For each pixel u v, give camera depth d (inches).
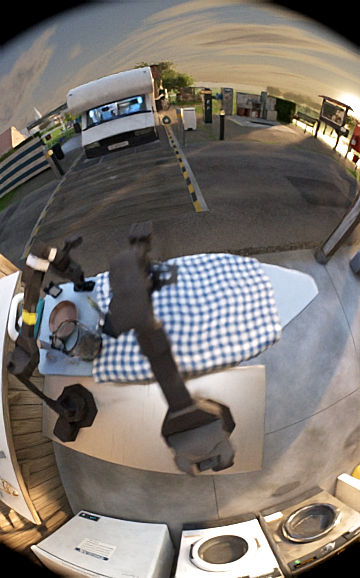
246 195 83.29
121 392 25.13
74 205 96.63
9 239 96.10
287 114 176.65
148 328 9.09
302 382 44.20
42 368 20.21
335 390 40.32
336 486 20.49
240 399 23.16
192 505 29.52
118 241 75.92
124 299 9.35
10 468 10.98
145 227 13.52
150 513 28.04
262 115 185.45
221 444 8.10
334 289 56.00
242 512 25.57
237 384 24.23
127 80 83.01
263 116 184.72
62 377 26.54
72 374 19.78
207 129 146.76
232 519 23.74
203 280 23.87
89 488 32.30
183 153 114.08
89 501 29.09
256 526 17.32
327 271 59.74
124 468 37.25
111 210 87.54
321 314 52.71
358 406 34.85
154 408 23.76
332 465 26.90
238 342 19.93
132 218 81.94
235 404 22.92
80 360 20.54
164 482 34.67
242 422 21.51
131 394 24.93
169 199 85.91
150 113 119.32
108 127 116.90
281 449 35.59
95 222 84.61
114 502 30.00
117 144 129.15
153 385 25.37
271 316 20.76
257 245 68.10
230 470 17.96
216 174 94.71
